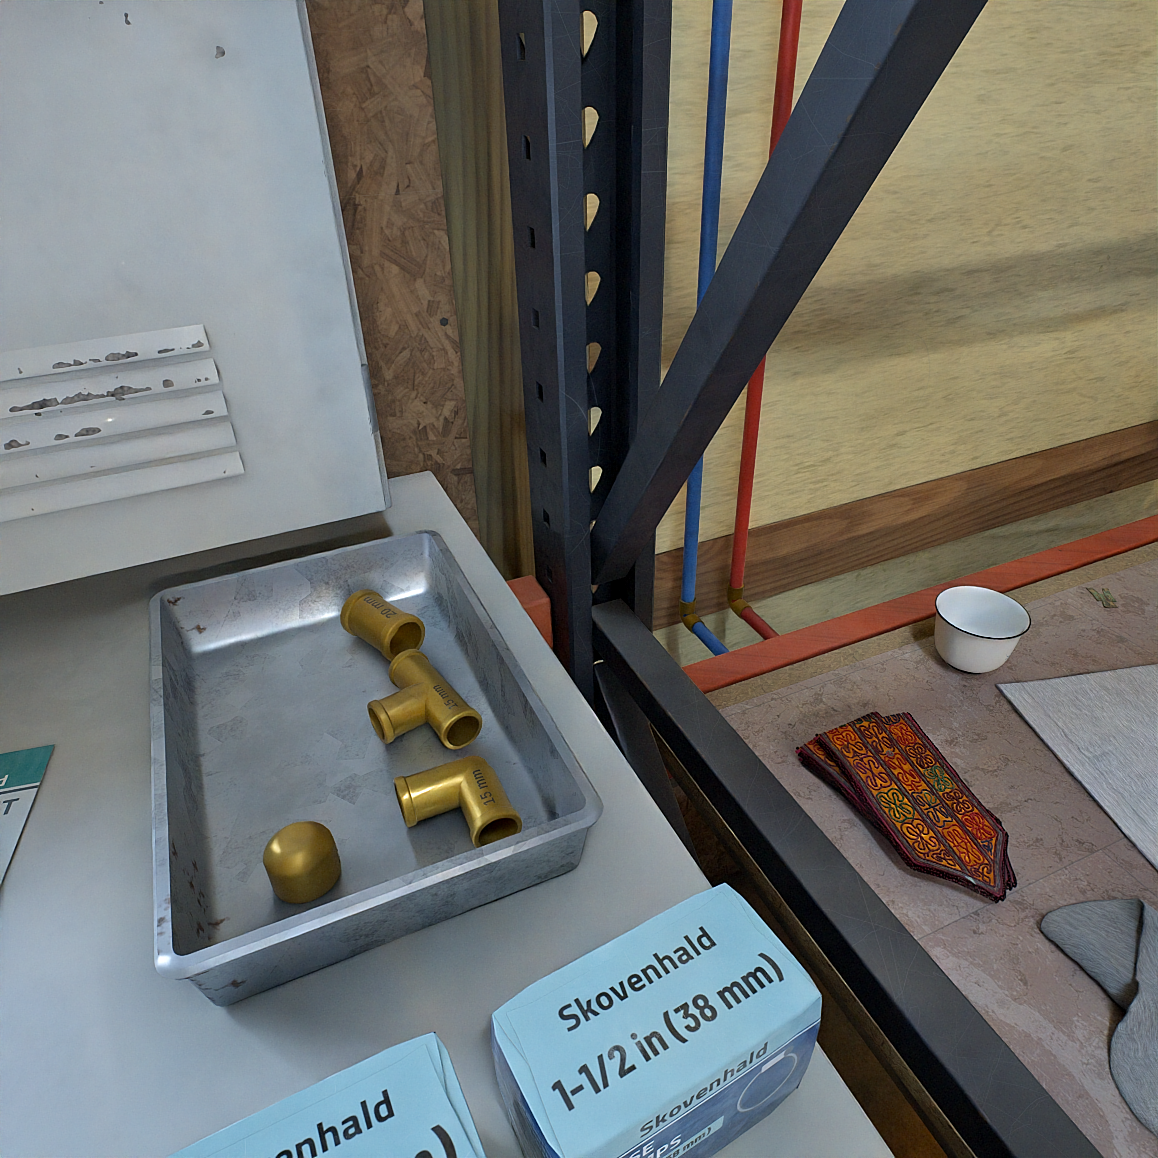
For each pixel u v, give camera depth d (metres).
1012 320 1.266
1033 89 1.070
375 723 0.500
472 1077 0.339
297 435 0.586
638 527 0.565
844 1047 1.453
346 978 0.376
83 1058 0.350
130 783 0.478
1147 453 1.587
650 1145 0.273
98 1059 0.349
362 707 0.522
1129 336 1.397
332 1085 0.272
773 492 1.244
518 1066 0.276
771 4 0.882
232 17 0.455
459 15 0.649
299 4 0.476
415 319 0.744
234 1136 0.260
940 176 1.079
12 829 0.451
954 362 1.261
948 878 0.607
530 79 0.464
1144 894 0.608
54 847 0.442
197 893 0.395
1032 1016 0.537
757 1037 0.281
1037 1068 0.510
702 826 1.620
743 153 0.953
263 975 0.360
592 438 0.658
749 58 0.901
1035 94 1.075
